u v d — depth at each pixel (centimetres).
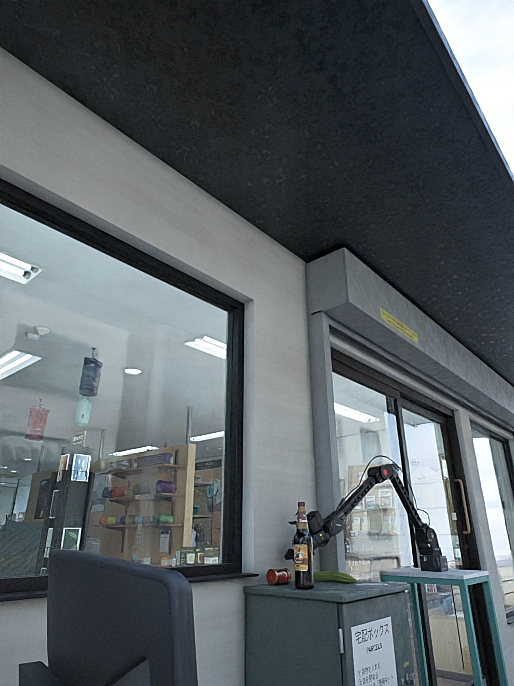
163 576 41.1
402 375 323.2
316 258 255.4
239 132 175.3
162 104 163.8
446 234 235.3
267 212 218.9
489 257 255.0
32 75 150.9
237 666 151.1
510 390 457.6
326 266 246.0
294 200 211.1
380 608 151.8
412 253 251.1
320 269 248.3
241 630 156.2
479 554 356.0
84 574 48.5
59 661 50.7
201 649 142.5
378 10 134.7
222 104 163.9
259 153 185.0
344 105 164.5
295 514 183.1
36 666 54.8
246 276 212.3
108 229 163.0
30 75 150.3
